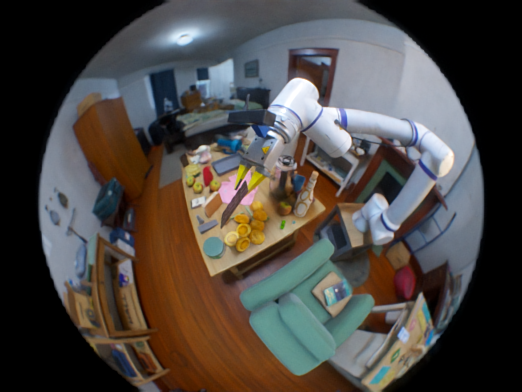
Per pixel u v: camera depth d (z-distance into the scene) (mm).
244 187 291
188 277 1067
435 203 445
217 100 4638
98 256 415
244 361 549
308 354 250
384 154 920
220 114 2533
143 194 1758
